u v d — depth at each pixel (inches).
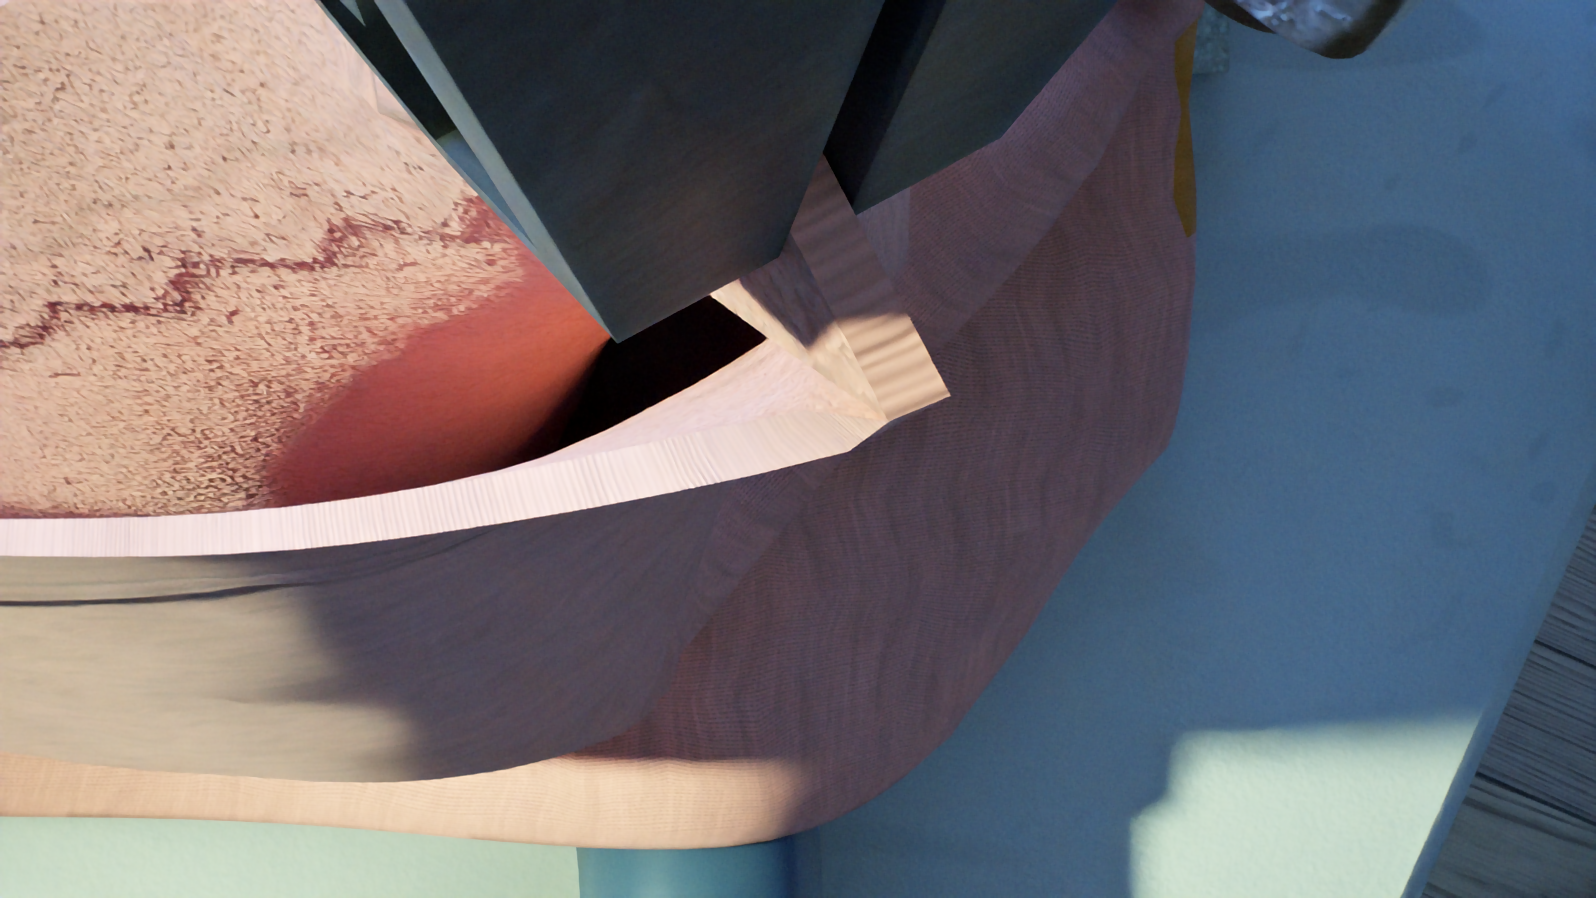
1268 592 19.12
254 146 5.38
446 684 10.74
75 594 7.79
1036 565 17.52
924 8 2.98
